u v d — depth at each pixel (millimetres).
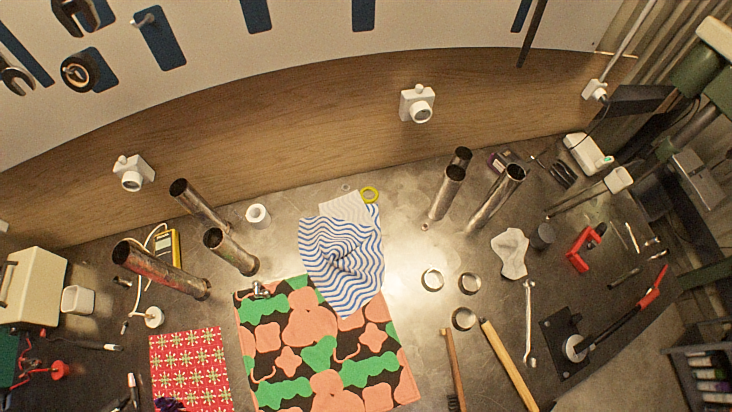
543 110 794
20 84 233
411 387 535
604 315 605
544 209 776
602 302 625
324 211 752
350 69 503
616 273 669
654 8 612
